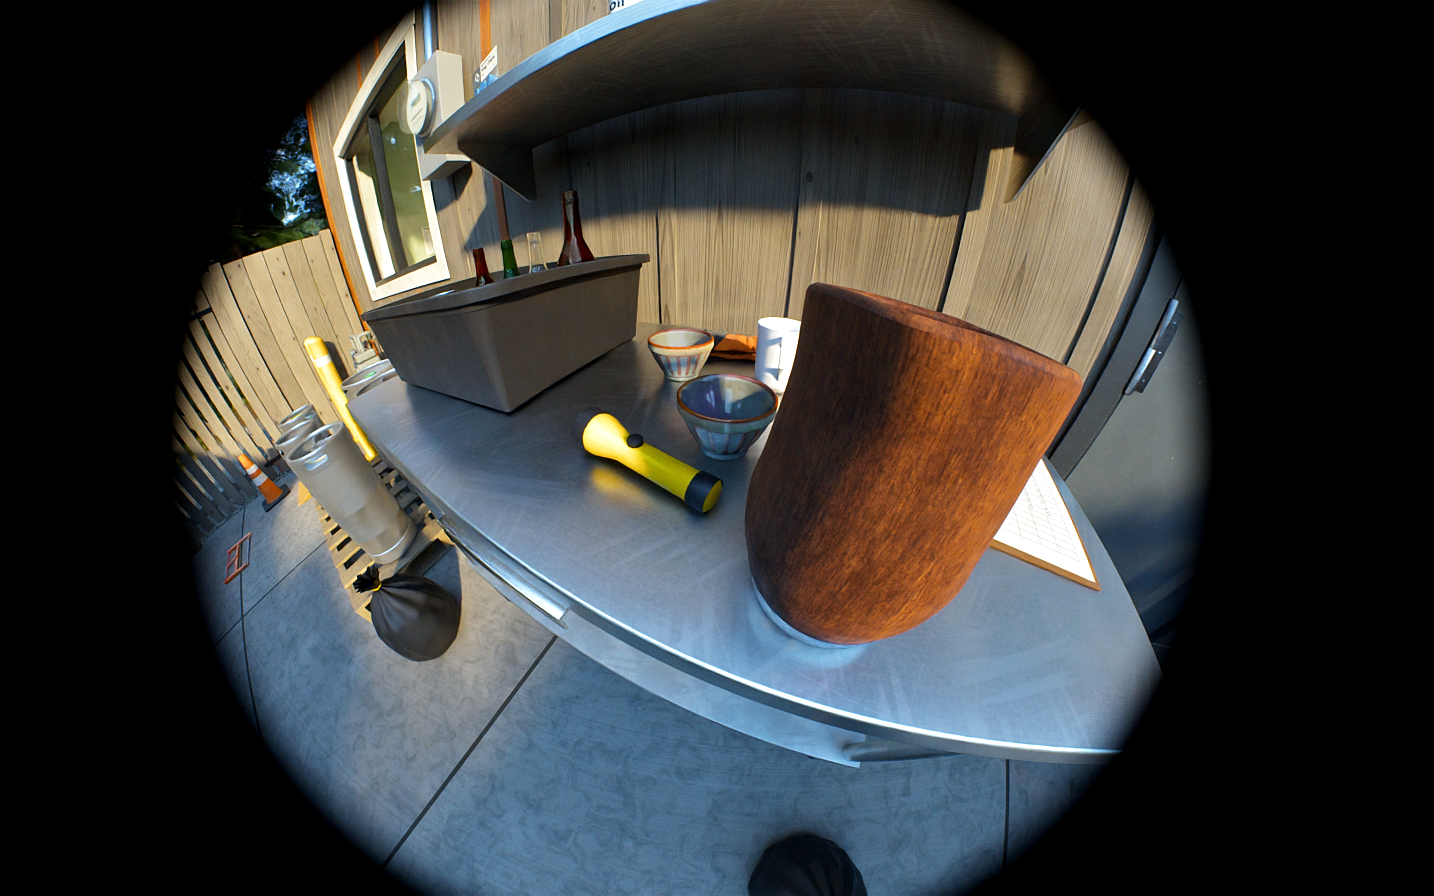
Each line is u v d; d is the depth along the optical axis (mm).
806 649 155
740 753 644
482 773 523
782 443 117
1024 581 165
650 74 284
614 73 272
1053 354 361
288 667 536
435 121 457
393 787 404
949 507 71
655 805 526
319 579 887
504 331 307
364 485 803
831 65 227
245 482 1090
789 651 155
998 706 103
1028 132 174
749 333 655
